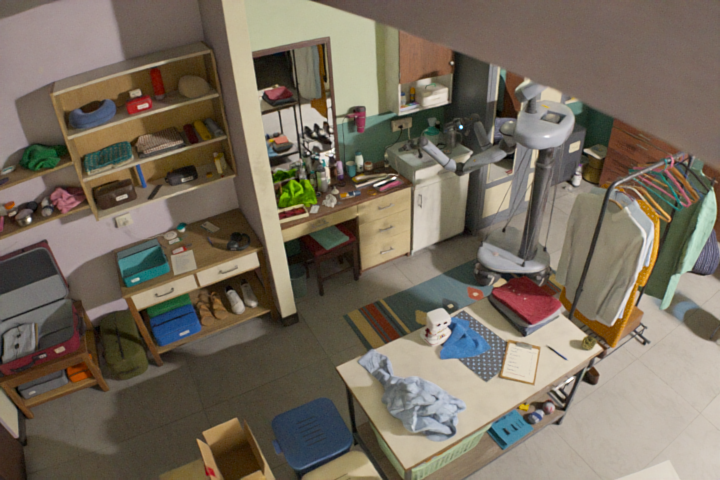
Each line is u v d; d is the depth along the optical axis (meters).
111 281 3.326
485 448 2.542
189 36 2.740
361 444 2.616
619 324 2.625
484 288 3.789
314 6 3.025
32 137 2.543
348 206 3.476
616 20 0.546
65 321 3.035
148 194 2.963
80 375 2.962
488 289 3.778
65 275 3.107
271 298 3.454
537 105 3.146
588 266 2.422
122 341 3.136
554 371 2.249
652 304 3.540
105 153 2.765
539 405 2.739
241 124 2.598
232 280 3.779
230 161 3.104
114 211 2.825
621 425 2.737
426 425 1.993
